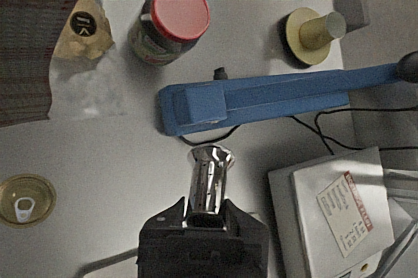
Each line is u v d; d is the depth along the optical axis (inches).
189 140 22.14
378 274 70.81
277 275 25.00
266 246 8.25
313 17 28.10
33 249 17.19
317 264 22.07
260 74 25.60
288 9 27.61
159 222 8.44
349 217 23.84
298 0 28.28
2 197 16.64
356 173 24.72
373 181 25.66
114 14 20.23
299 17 27.28
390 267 58.46
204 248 7.54
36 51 2.98
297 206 21.80
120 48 20.26
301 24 27.47
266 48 26.10
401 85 26.25
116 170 19.60
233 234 9.17
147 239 7.90
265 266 8.27
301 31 26.70
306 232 21.78
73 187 18.36
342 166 24.01
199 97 17.44
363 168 25.17
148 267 7.35
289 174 22.55
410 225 76.20
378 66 17.94
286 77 23.69
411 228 75.49
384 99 27.75
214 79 21.81
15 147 17.12
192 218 10.19
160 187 20.89
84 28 17.16
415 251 60.73
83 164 18.71
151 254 7.33
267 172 25.25
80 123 18.79
